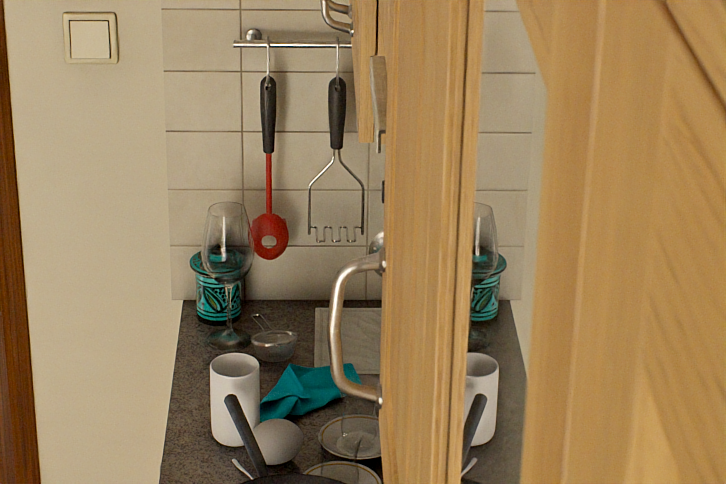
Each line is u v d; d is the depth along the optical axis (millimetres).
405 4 1131
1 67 2635
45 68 2647
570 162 427
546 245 468
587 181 404
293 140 2706
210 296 2725
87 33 2614
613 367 367
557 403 448
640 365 341
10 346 2848
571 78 425
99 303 2831
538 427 484
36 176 2726
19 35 2622
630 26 349
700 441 288
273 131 2630
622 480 357
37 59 2640
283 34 2628
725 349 271
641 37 338
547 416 466
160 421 2936
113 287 2819
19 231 2759
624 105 355
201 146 2705
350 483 2355
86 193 2742
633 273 345
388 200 1325
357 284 2824
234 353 2436
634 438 348
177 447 2435
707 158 283
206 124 2689
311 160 2722
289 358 2663
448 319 843
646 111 333
